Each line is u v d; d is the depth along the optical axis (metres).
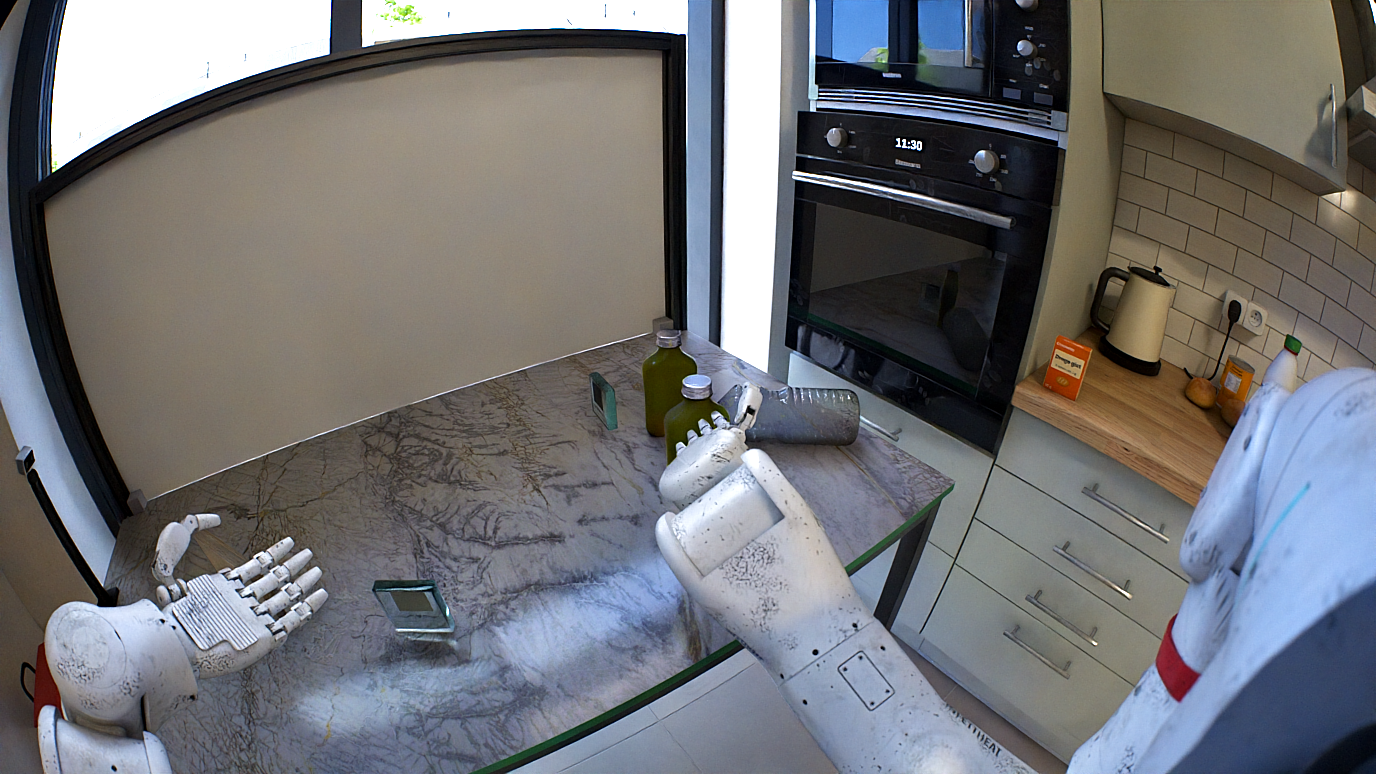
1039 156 0.660
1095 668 0.795
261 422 0.821
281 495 0.743
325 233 0.777
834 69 0.946
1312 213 0.474
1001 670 1.024
